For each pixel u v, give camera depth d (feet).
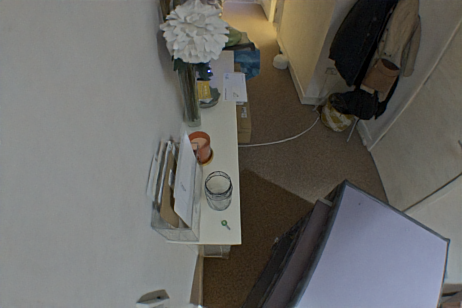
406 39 3.502
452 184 3.079
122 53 0.980
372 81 4.279
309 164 6.269
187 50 1.321
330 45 5.673
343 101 6.213
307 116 7.451
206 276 4.434
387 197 5.568
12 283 0.288
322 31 5.574
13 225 0.346
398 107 5.050
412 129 4.531
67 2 0.478
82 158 0.708
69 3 0.490
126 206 1.096
